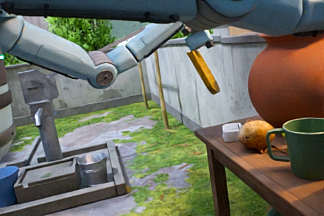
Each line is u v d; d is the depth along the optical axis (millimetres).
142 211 2140
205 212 2009
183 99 3788
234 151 960
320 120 770
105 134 4139
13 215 2244
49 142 2825
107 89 5729
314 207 622
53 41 853
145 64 5806
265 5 407
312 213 604
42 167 2702
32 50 818
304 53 906
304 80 888
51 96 2769
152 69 5310
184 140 3416
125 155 3251
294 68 902
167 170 2726
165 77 4480
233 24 438
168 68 4200
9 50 796
